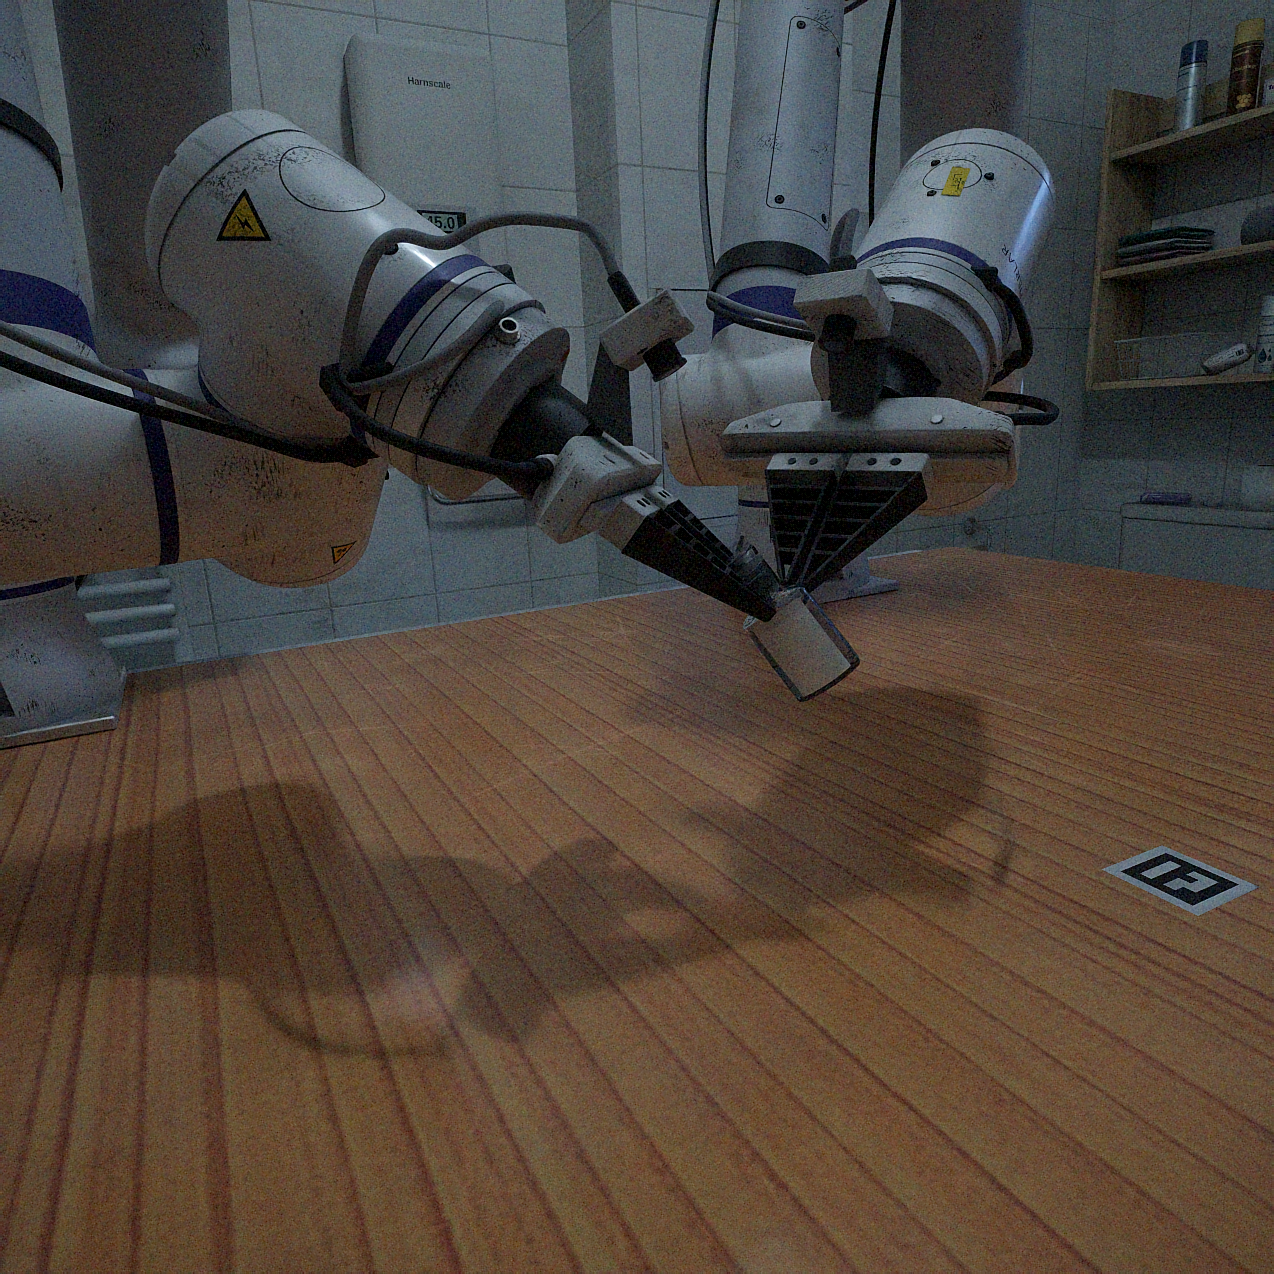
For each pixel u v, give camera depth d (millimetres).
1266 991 354
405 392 348
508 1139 300
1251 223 1816
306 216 346
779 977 379
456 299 348
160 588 1378
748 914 428
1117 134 2060
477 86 1430
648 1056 336
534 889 461
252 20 1362
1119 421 2334
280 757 667
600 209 1567
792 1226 262
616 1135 299
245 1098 324
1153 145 1969
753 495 1127
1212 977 364
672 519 376
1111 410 2350
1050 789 548
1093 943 391
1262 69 1895
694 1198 274
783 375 595
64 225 425
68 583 779
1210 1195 265
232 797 597
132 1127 313
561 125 1612
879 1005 358
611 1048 341
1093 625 933
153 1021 370
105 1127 313
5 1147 306
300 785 612
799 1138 294
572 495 317
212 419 412
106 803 597
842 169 1687
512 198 1599
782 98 647
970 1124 296
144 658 1476
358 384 346
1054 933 400
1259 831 482
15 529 377
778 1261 252
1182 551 2058
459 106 1424
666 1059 334
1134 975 368
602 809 551
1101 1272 244
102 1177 292
